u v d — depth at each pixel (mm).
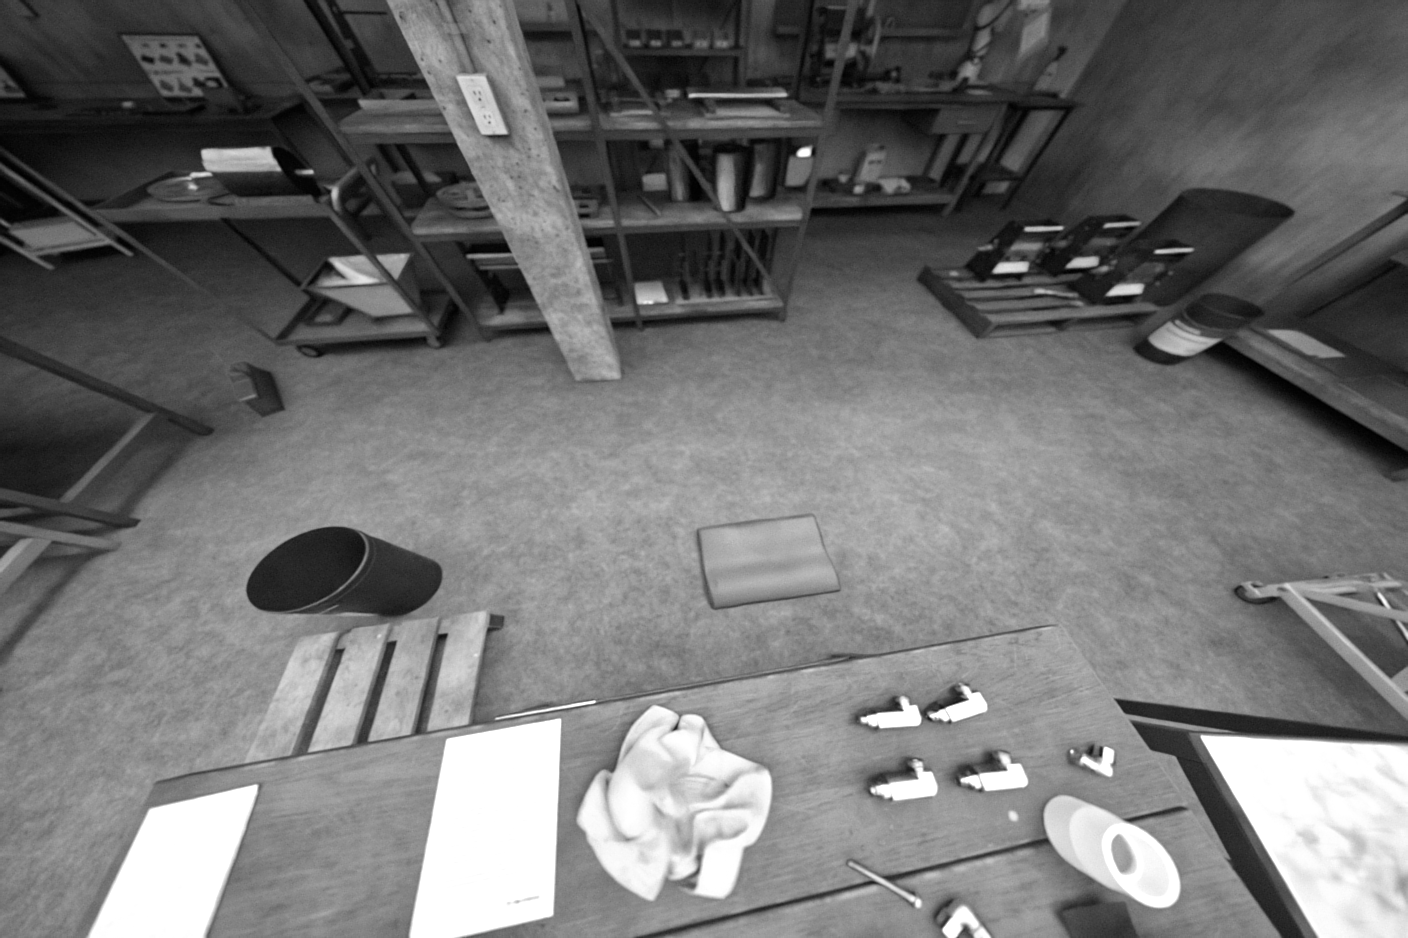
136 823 358
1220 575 1382
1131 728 419
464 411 1813
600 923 326
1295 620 1288
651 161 3150
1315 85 2026
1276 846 405
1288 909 389
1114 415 1883
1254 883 413
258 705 1085
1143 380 2055
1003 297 2329
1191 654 1216
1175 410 1914
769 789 356
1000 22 2577
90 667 1134
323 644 1082
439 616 1242
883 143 3281
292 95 2132
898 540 1442
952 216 3420
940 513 1519
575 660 1171
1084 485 1617
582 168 3123
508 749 396
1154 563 1405
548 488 1555
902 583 1340
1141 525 1503
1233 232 2085
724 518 1486
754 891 339
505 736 403
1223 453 1744
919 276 2653
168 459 1607
